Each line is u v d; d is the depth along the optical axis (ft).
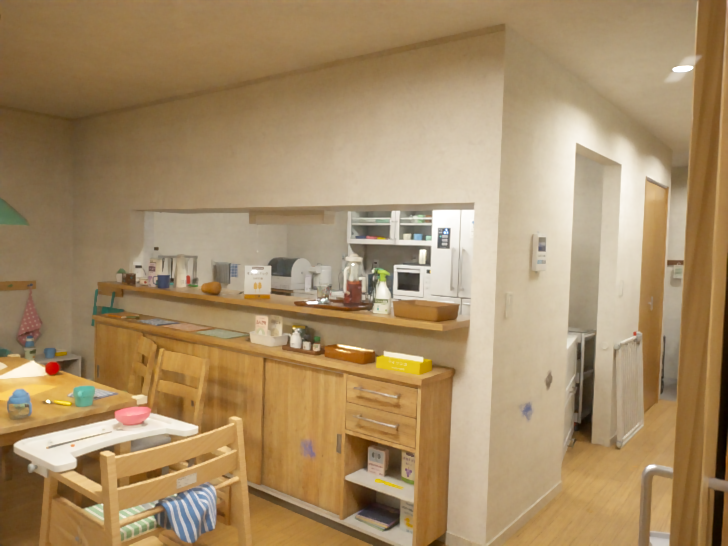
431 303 9.228
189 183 13.085
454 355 9.012
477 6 7.847
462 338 8.924
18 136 15.188
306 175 10.886
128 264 14.661
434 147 9.192
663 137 16.260
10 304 15.227
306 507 9.723
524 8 7.864
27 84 12.671
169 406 12.218
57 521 5.792
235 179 12.122
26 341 15.258
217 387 11.148
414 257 19.180
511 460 9.349
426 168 9.286
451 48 8.989
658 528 9.856
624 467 12.610
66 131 16.143
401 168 9.579
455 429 9.014
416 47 9.331
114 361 13.426
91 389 8.008
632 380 14.862
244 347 10.556
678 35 8.659
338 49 9.757
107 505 5.144
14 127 15.103
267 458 10.402
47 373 9.673
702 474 2.300
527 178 9.320
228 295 11.539
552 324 10.525
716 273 2.323
